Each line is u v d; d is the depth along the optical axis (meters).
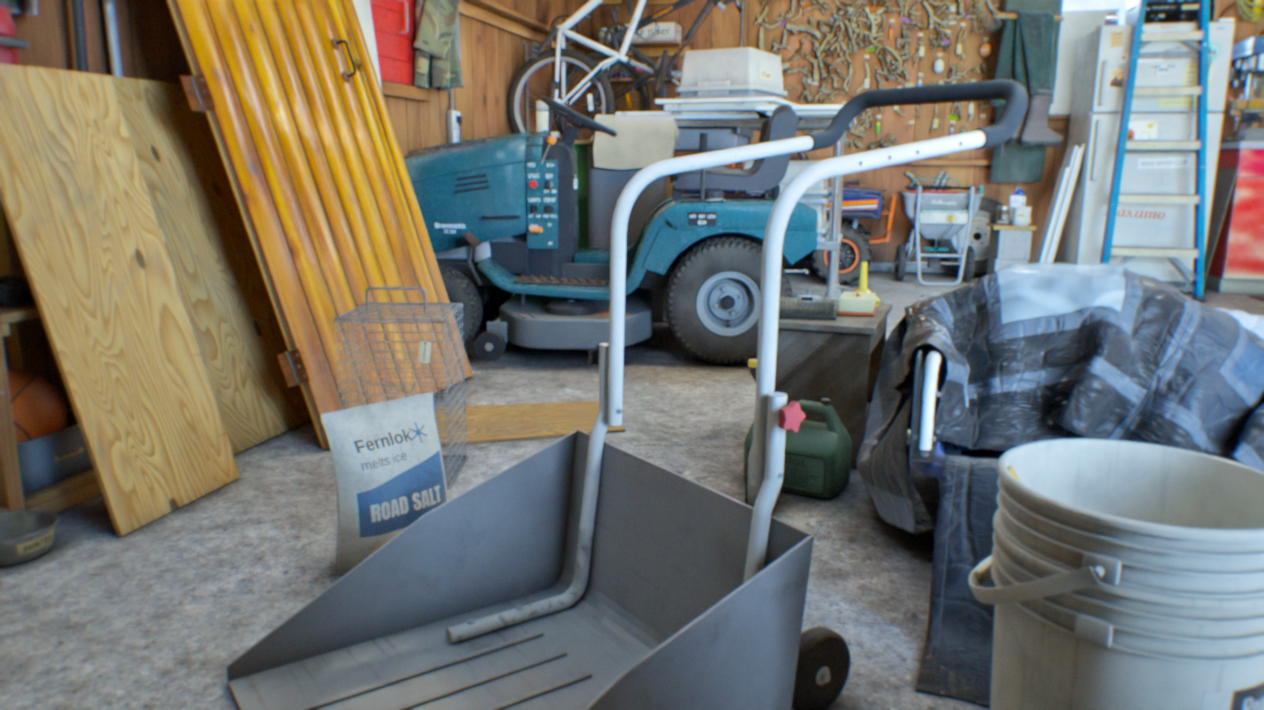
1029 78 5.824
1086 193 5.717
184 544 1.878
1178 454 1.108
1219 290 5.764
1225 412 1.579
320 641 1.441
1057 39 6.105
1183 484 1.107
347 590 1.453
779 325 2.349
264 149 2.512
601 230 4.557
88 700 1.332
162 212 2.480
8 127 1.857
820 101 6.642
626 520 1.527
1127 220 5.690
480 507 1.567
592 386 3.236
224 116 2.390
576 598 1.604
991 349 1.686
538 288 3.558
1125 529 0.884
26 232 1.846
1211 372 1.559
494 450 2.506
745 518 1.289
